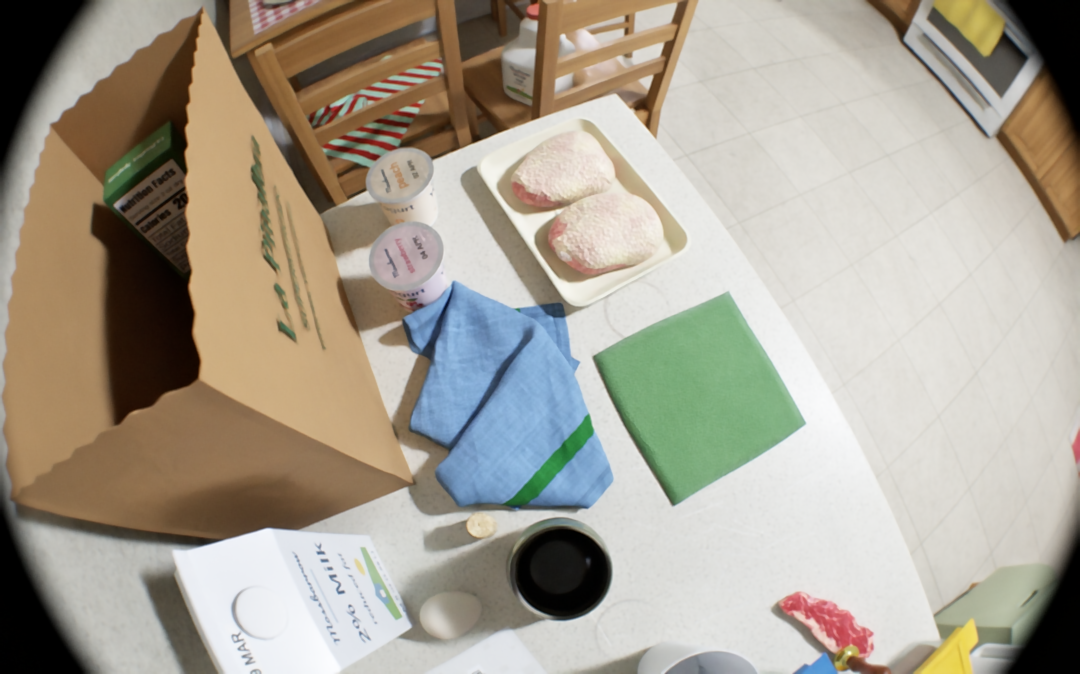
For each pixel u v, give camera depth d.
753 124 1.773
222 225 0.222
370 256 0.459
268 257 0.282
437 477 0.434
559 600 0.409
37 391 0.184
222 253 0.211
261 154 0.345
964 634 0.311
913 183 1.710
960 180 1.742
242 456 0.230
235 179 0.262
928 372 1.424
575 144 0.542
